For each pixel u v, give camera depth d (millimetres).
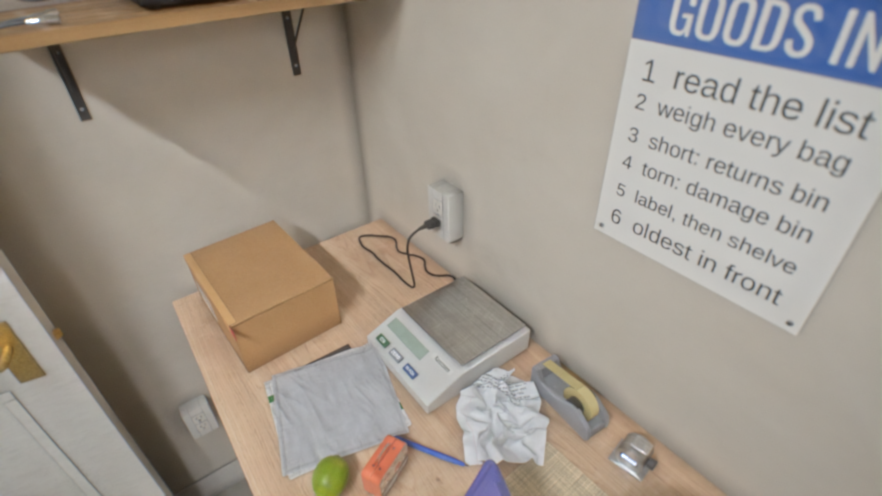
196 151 1091
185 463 1495
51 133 909
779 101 483
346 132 1311
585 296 833
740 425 669
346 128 1305
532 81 750
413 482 765
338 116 1274
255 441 829
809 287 525
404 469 783
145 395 1297
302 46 1130
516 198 888
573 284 847
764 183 524
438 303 1012
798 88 466
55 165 936
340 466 738
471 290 1044
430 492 751
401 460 763
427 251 1262
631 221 691
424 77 982
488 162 915
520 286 980
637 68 596
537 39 711
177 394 1360
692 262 634
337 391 907
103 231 1046
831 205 479
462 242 1101
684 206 614
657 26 556
